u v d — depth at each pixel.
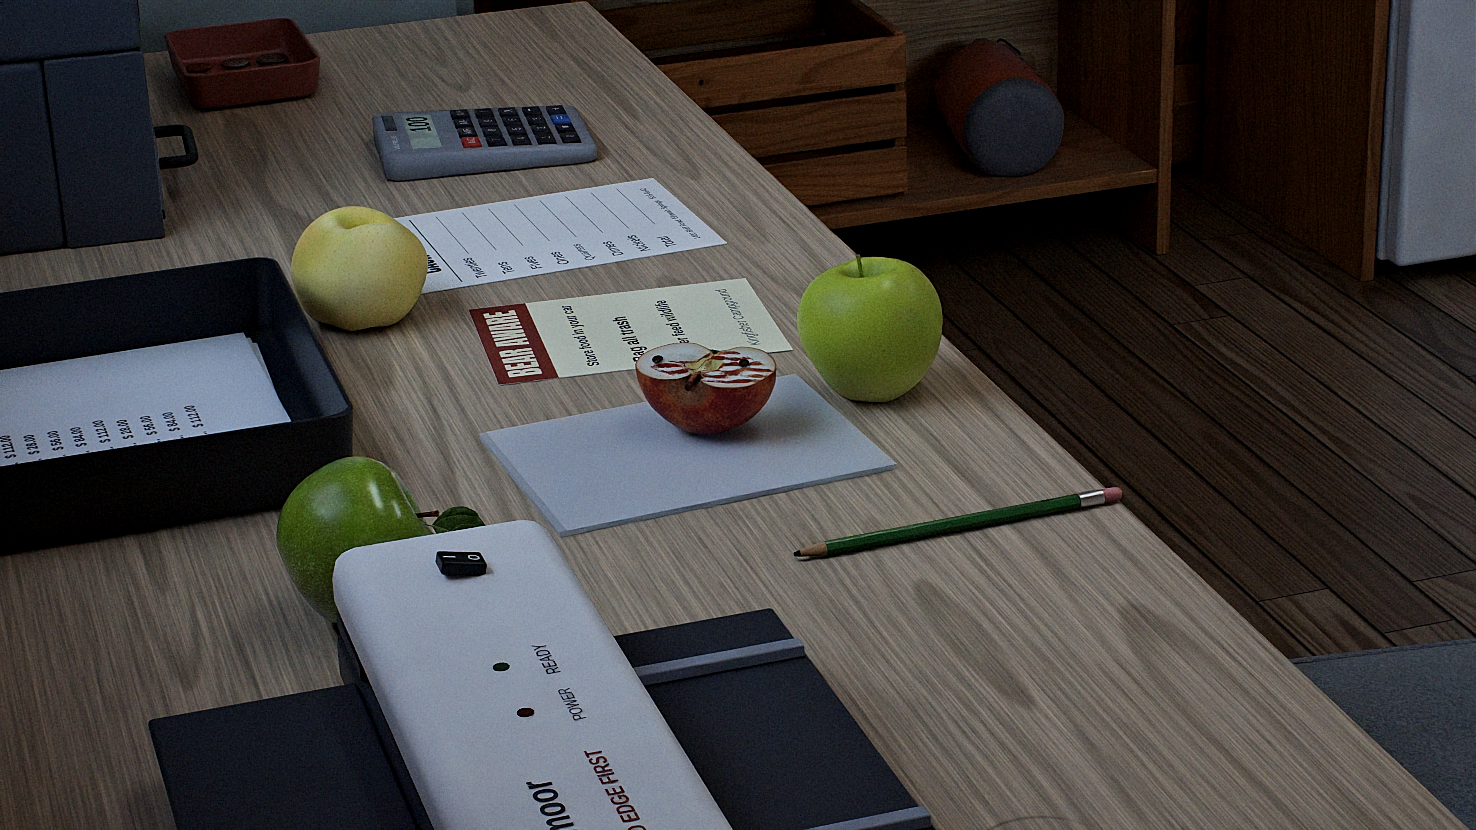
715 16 3.875
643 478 1.504
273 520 1.480
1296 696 1.278
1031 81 3.783
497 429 1.576
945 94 3.907
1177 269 3.823
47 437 1.569
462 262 1.813
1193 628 1.340
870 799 1.154
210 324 1.694
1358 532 3.092
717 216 1.877
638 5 3.865
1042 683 1.297
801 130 3.676
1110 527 1.440
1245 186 4.033
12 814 1.224
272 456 1.473
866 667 1.316
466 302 1.752
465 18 2.328
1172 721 1.262
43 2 1.798
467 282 1.780
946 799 1.209
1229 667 1.305
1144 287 3.767
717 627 1.292
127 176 1.853
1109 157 3.878
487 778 1.097
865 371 1.562
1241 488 3.201
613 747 1.115
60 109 1.826
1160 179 3.830
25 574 1.433
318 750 1.204
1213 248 3.890
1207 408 3.404
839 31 3.873
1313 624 2.905
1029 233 3.967
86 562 1.443
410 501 1.377
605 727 1.129
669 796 1.080
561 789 1.088
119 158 1.847
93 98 1.828
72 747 1.274
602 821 1.066
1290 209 3.915
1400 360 3.517
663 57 3.876
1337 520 3.120
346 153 2.022
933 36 4.016
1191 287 3.761
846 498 1.481
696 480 1.499
